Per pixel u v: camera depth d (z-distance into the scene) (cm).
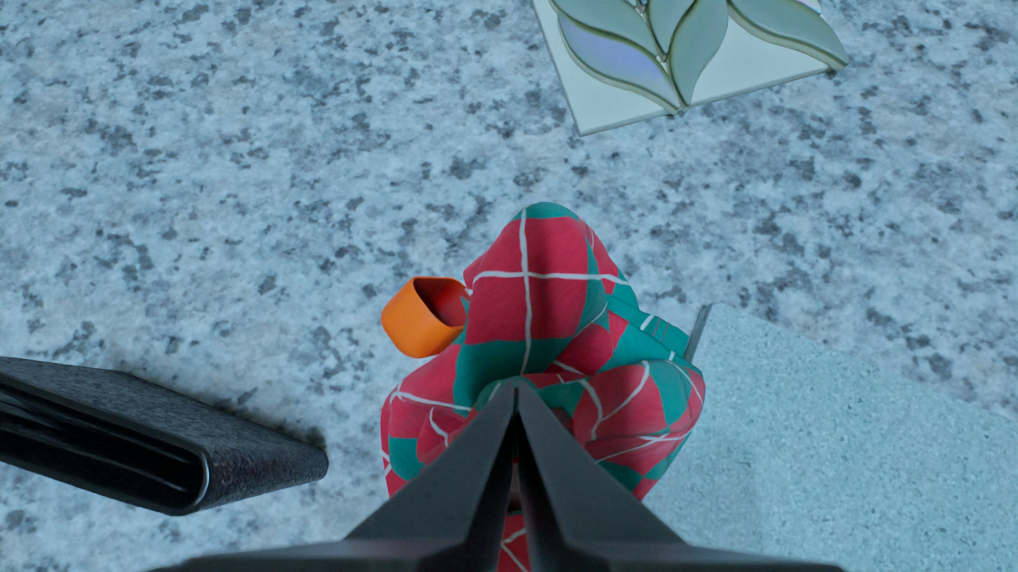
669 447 18.7
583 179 27.4
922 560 20.4
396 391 19.1
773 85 28.4
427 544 6.2
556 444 9.3
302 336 25.6
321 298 26.1
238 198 27.7
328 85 29.4
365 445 24.1
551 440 9.5
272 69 29.8
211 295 26.3
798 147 27.5
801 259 25.9
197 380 25.1
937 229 26.1
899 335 24.8
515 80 29.1
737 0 28.4
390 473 23.5
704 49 27.6
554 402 11.6
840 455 21.5
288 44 30.2
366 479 23.7
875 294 25.3
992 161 27.0
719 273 25.8
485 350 17.5
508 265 18.8
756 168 27.3
